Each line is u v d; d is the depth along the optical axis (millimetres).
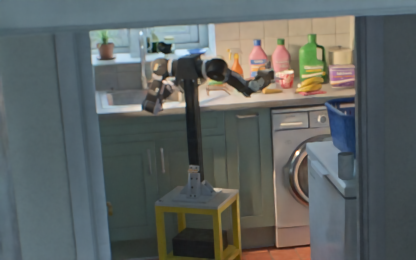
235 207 6132
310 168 5525
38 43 3056
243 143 6342
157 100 5848
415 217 3494
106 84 6622
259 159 6394
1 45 3034
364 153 3404
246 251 6560
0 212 1619
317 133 6405
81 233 3233
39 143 3139
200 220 6419
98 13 1680
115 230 6306
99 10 1679
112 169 6203
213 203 5896
